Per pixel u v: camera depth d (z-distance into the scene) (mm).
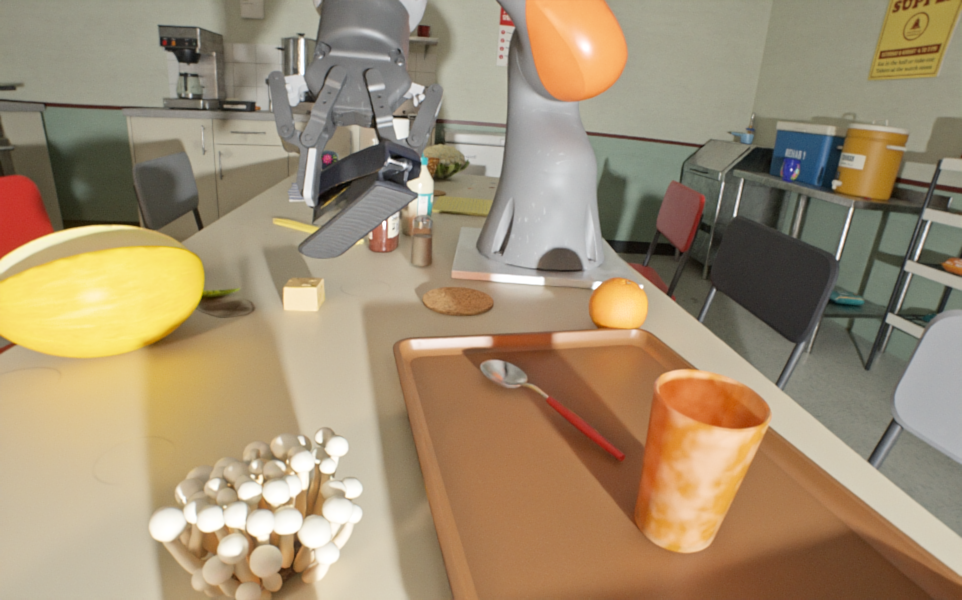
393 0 382
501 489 369
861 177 2252
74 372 460
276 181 2950
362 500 351
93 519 303
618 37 741
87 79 3080
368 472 379
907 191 2454
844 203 2210
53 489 322
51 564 271
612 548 321
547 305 744
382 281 783
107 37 3013
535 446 422
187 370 488
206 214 2956
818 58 3075
